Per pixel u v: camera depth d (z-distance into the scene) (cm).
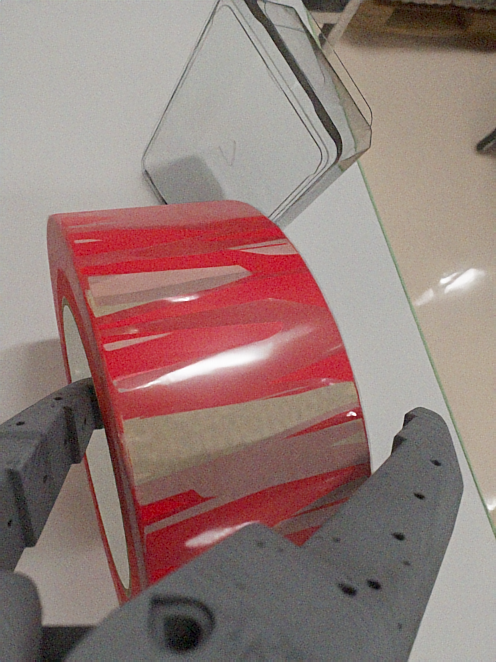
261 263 10.6
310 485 9.6
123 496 9.3
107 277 9.4
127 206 22.7
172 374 8.8
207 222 11.5
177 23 26.5
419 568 6.3
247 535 5.2
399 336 26.4
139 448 8.3
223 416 8.9
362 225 27.5
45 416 9.3
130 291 9.3
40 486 8.7
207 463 8.7
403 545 6.6
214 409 8.9
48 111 22.5
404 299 27.2
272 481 9.2
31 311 19.9
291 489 9.4
